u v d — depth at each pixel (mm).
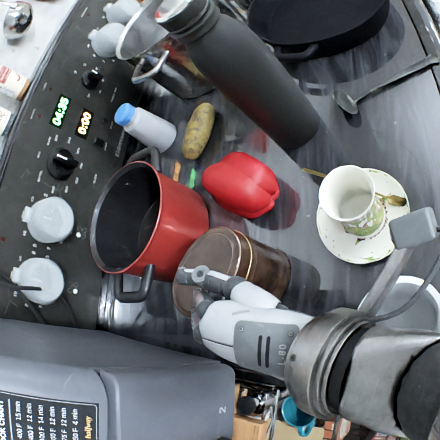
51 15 530
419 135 321
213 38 260
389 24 373
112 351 321
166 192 408
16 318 410
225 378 319
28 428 165
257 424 336
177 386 262
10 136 423
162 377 256
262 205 379
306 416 637
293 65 459
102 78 542
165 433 236
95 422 196
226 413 308
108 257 465
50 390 185
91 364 237
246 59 281
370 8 392
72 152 521
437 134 308
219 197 390
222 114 517
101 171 573
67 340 326
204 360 354
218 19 251
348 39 376
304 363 146
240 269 294
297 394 146
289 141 402
